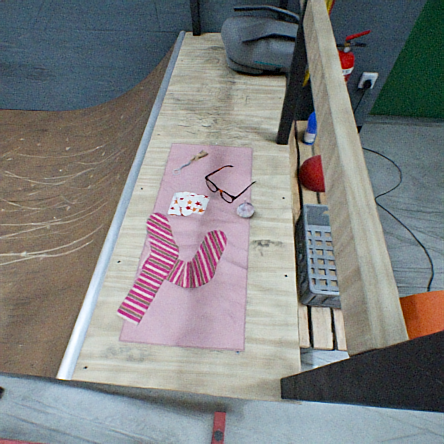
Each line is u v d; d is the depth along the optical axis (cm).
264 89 130.7
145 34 167.1
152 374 68.7
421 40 177.8
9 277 137.2
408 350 20.2
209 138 113.4
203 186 99.8
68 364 69.7
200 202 95.6
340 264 35.5
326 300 96.5
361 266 30.1
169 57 156.1
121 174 120.3
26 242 147.9
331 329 100.1
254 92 129.5
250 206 90.0
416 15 146.4
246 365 69.5
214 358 70.4
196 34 157.9
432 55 184.7
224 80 135.1
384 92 209.3
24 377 130.8
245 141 112.1
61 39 174.1
